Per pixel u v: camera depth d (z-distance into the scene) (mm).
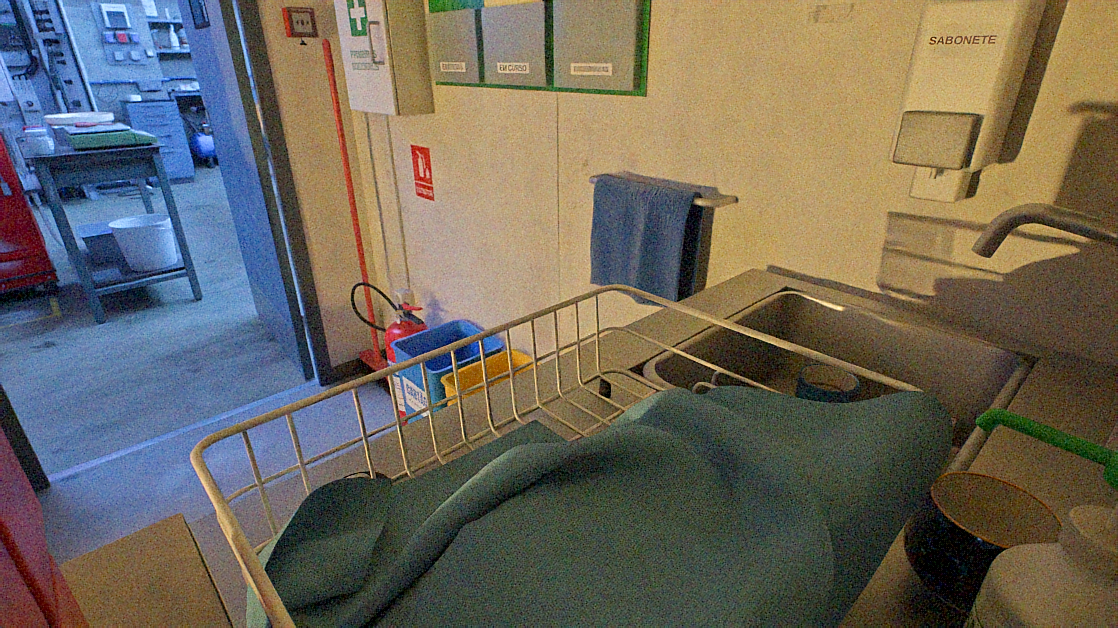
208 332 2852
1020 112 727
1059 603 269
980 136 688
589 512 346
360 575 383
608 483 369
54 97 5509
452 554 332
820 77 889
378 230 2245
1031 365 730
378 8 1529
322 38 1975
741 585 271
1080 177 703
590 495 358
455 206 1778
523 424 560
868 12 817
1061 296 751
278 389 2359
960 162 693
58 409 2237
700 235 1098
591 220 1354
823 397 785
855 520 318
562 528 335
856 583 352
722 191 1074
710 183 1088
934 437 386
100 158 2744
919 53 708
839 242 942
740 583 273
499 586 303
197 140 6851
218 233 4452
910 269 875
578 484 369
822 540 287
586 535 330
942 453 389
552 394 650
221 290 3364
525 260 1593
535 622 280
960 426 800
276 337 2713
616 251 1214
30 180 3549
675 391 451
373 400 2271
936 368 801
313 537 425
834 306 883
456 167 1710
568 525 337
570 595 288
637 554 317
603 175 1198
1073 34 671
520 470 360
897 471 352
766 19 923
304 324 2313
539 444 390
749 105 986
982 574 358
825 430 414
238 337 2799
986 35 656
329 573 374
